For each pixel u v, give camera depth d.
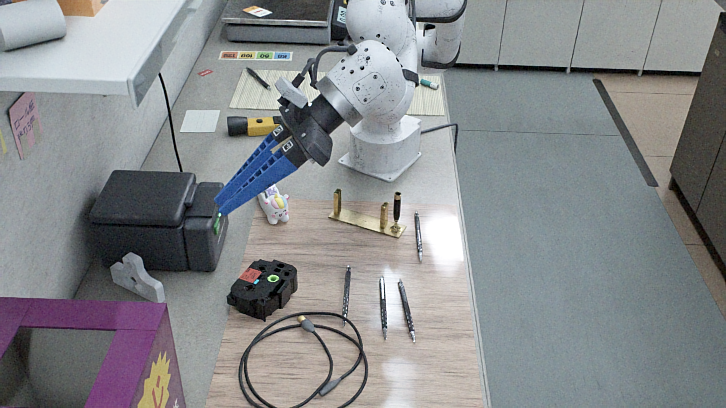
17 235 0.942
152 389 0.791
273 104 1.658
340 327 1.086
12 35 0.663
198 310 1.109
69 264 1.111
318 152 0.921
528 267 2.416
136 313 0.820
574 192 2.790
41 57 0.671
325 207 1.337
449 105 3.354
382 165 1.416
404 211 1.333
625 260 2.460
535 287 2.335
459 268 1.205
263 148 0.996
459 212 1.337
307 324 1.068
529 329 2.179
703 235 2.588
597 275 2.392
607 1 3.430
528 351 2.105
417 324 1.095
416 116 1.637
